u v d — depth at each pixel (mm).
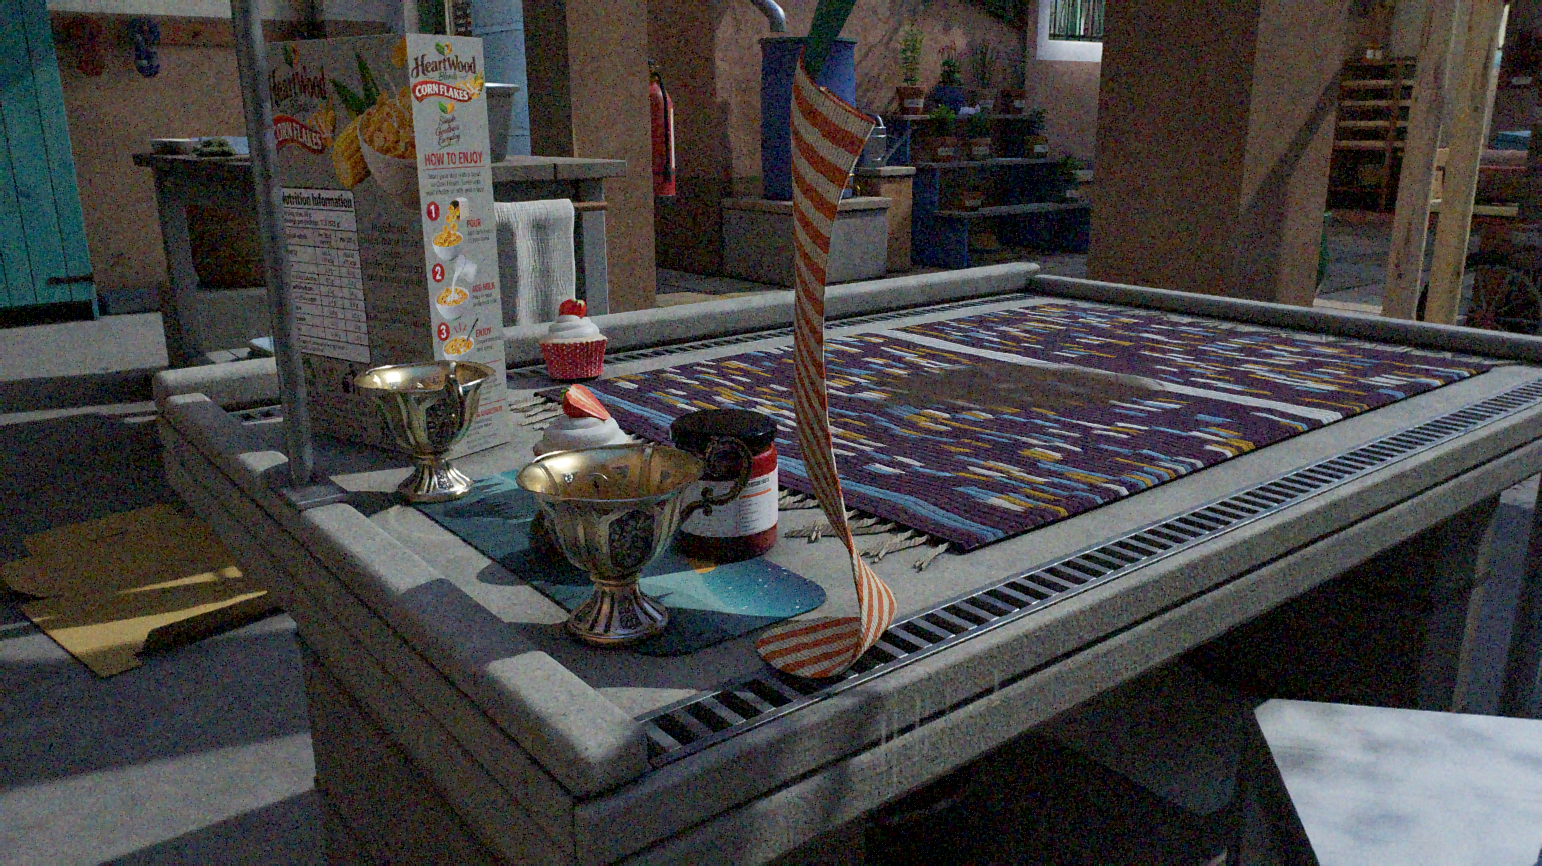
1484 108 2488
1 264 4472
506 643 523
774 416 984
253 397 1050
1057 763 1181
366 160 853
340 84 849
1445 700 1222
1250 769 858
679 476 591
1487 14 2436
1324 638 1239
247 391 1046
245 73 665
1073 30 7431
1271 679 1298
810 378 561
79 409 3266
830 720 511
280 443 941
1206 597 707
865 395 1055
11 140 4410
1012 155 6982
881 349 1262
